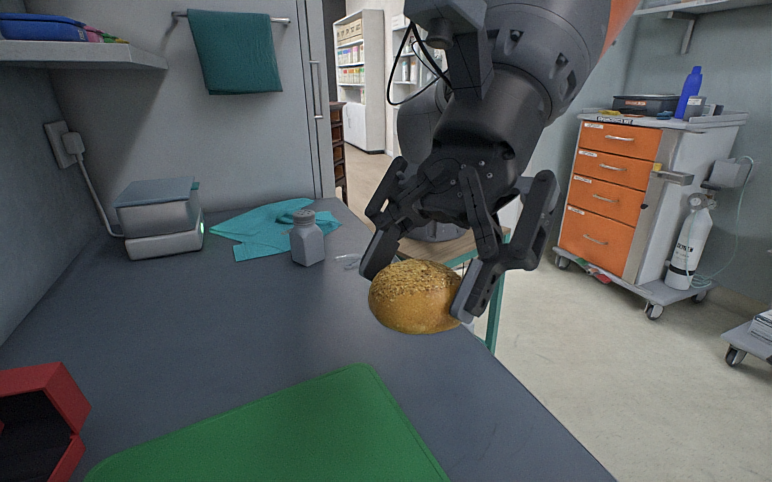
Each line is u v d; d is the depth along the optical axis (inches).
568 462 12.79
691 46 72.86
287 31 34.30
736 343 56.15
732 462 44.34
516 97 9.59
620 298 77.63
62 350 18.13
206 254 28.11
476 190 9.37
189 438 13.57
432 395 15.51
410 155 41.76
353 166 196.79
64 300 22.26
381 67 210.35
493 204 9.81
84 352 18.00
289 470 12.45
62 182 27.73
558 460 12.86
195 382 16.20
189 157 34.78
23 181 22.78
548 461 12.82
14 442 12.35
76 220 28.90
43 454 12.26
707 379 56.62
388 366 17.09
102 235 31.59
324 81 58.44
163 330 19.57
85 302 22.05
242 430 13.88
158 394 15.58
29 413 12.62
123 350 18.13
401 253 41.41
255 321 20.29
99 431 13.94
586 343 64.39
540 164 84.68
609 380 56.46
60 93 29.42
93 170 32.12
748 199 68.56
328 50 259.16
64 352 18.00
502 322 70.00
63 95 29.54
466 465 12.69
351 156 222.61
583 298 77.65
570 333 66.93
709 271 76.41
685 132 59.48
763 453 45.40
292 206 38.22
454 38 9.16
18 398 12.20
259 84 32.50
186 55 31.85
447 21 8.26
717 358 60.88
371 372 16.62
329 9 250.09
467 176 9.60
